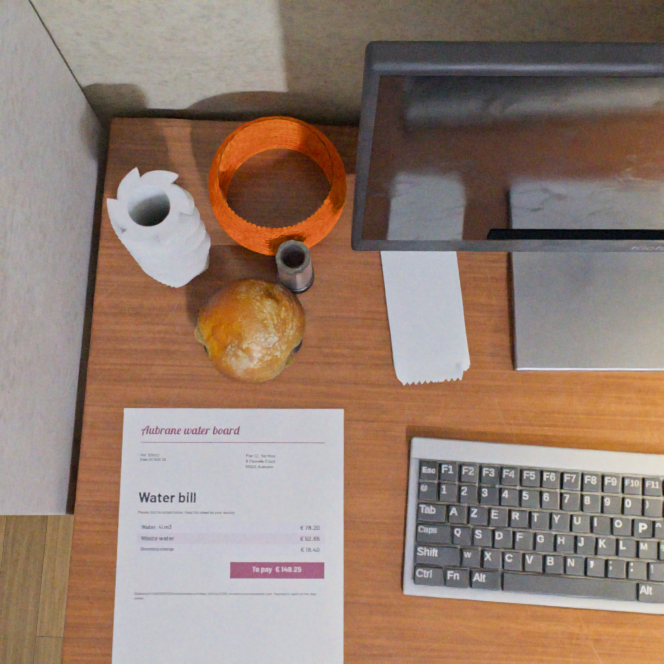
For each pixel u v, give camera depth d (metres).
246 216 0.947
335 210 0.893
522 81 0.513
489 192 0.690
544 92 0.526
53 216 0.838
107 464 0.897
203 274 0.935
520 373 0.916
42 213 0.807
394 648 0.864
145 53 0.868
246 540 0.882
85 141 0.932
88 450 0.899
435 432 0.904
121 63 0.890
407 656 0.863
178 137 0.964
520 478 0.888
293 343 0.886
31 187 0.776
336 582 0.874
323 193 0.952
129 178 0.804
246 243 0.899
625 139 0.592
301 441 0.900
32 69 0.767
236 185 0.954
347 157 0.960
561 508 0.878
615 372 0.917
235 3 0.777
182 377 0.914
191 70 0.899
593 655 0.863
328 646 0.863
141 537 0.882
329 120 1.001
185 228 0.809
